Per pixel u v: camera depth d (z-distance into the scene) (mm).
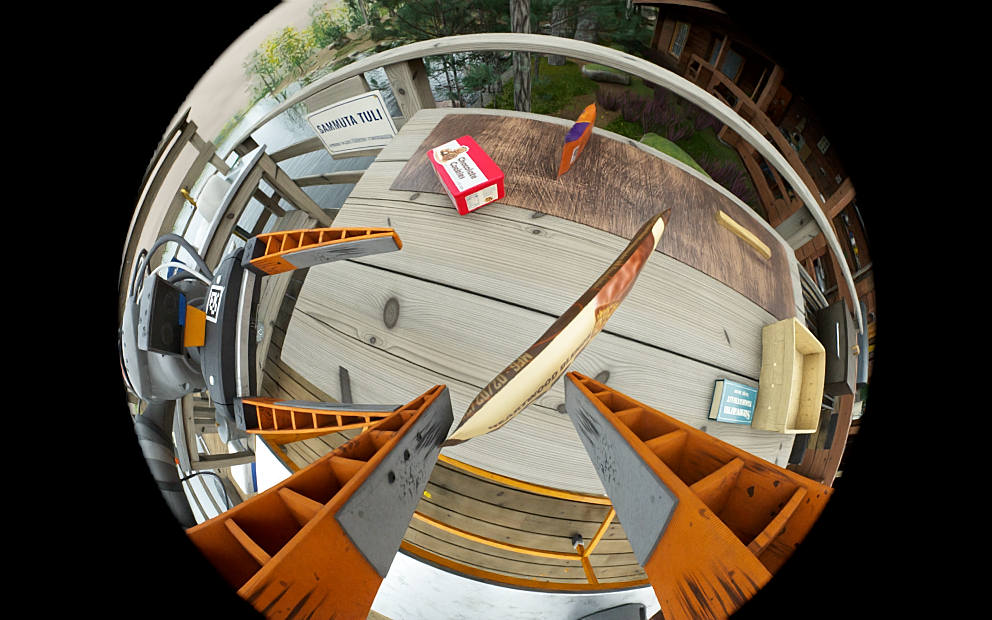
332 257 113
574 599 201
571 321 84
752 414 207
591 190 333
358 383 290
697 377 257
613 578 686
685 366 263
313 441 1019
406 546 279
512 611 201
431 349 295
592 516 848
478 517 893
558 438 259
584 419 64
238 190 466
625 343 279
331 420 96
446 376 286
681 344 271
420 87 421
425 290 314
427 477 56
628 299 292
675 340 273
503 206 337
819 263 848
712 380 253
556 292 301
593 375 273
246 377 89
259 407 77
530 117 396
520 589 225
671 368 265
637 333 281
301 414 87
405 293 315
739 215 312
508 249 319
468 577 241
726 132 1316
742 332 262
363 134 564
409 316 307
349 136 571
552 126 380
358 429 1031
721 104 191
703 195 326
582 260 309
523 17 359
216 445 991
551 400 271
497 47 263
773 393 188
